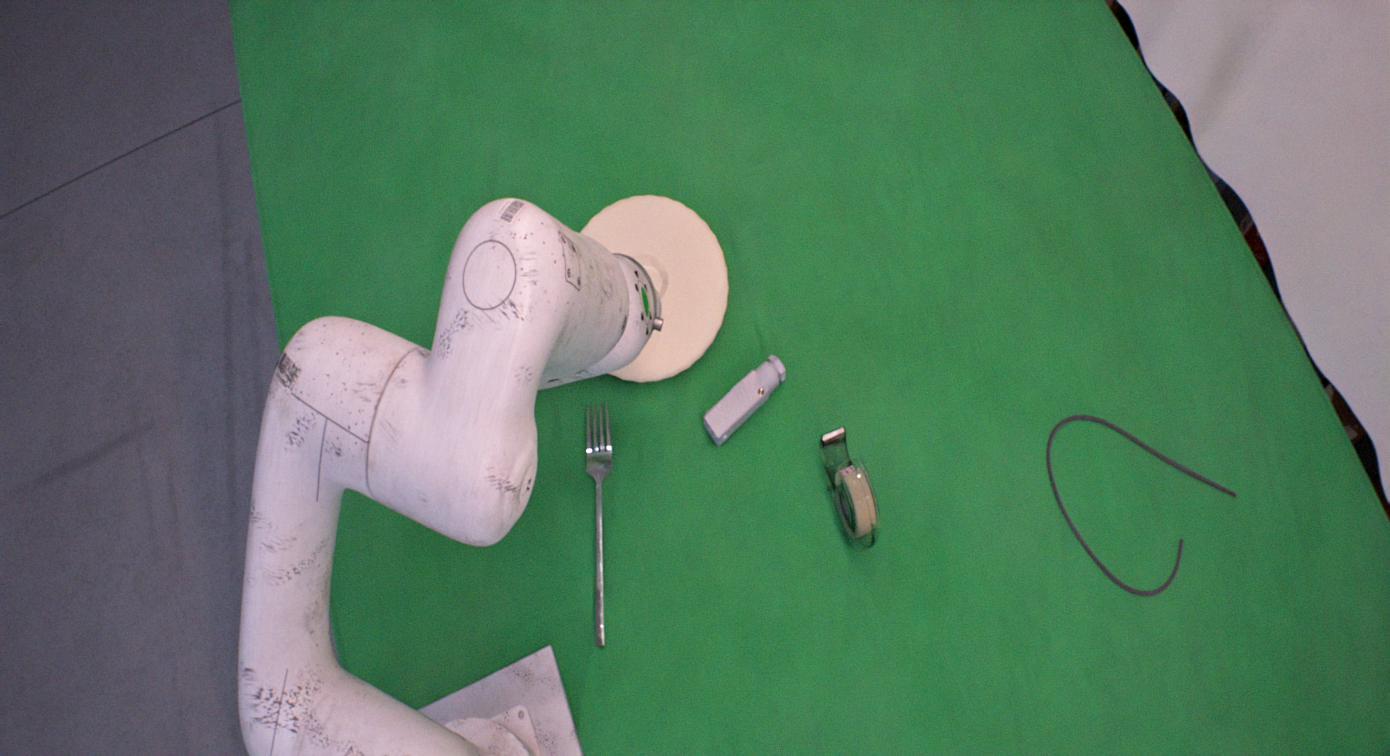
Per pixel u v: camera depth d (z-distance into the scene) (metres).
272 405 0.515
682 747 0.838
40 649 1.718
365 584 0.888
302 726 0.558
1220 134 1.018
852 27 1.121
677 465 0.930
